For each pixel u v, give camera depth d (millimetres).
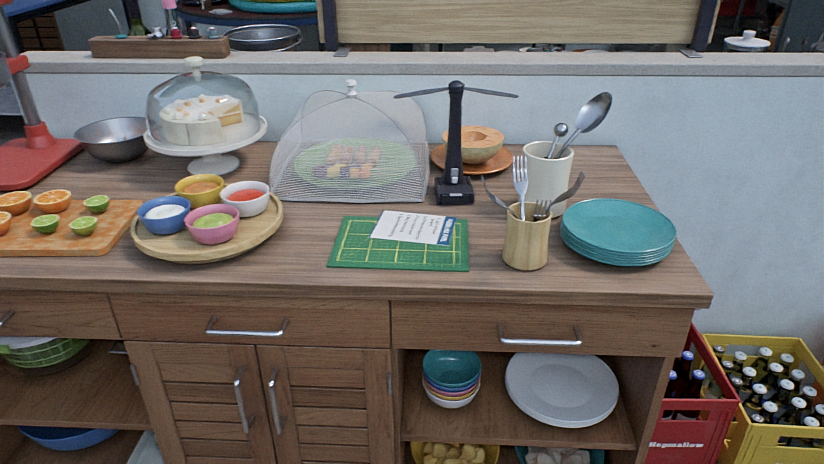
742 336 1690
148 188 1277
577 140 1463
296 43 1586
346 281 967
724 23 5692
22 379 1357
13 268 1012
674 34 1450
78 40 4655
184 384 1131
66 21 4585
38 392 1321
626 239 1014
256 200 1074
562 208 1135
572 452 1423
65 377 1361
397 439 1196
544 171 1085
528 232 946
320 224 1131
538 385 1294
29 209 1165
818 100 1378
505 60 1392
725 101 1392
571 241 1012
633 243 1002
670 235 1001
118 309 1040
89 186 1289
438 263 1003
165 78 1446
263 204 1093
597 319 988
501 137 1328
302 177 1188
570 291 939
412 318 1011
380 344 1045
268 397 1130
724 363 1622
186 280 976
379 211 1174
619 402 1275
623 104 1410
